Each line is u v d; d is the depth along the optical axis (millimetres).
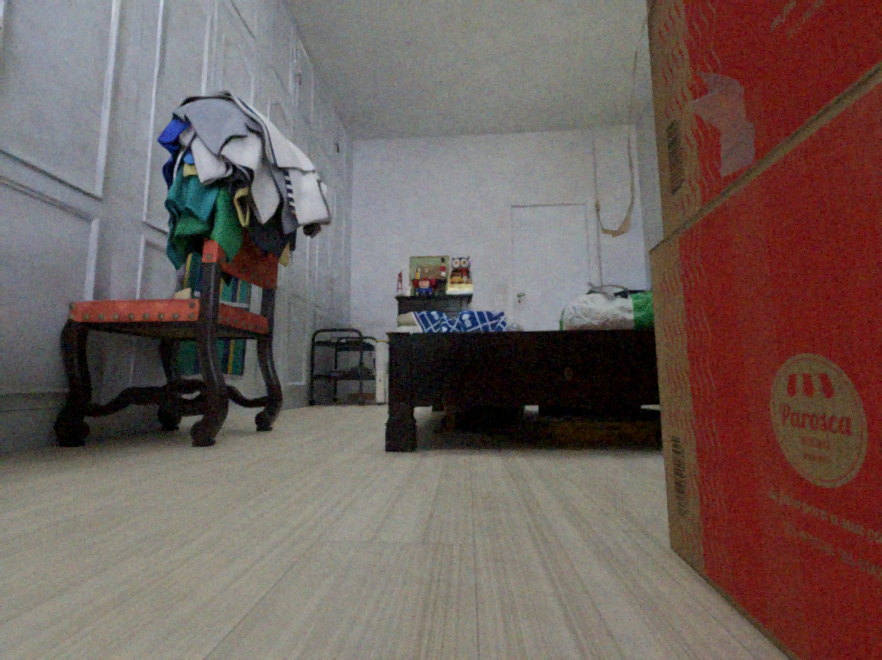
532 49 3655
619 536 537
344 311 4550
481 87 4125
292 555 485
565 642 321
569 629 337
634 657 303
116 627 344
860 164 233
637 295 1324
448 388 1212
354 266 4837
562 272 4649
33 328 1281
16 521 611
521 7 3243
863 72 260
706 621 347
